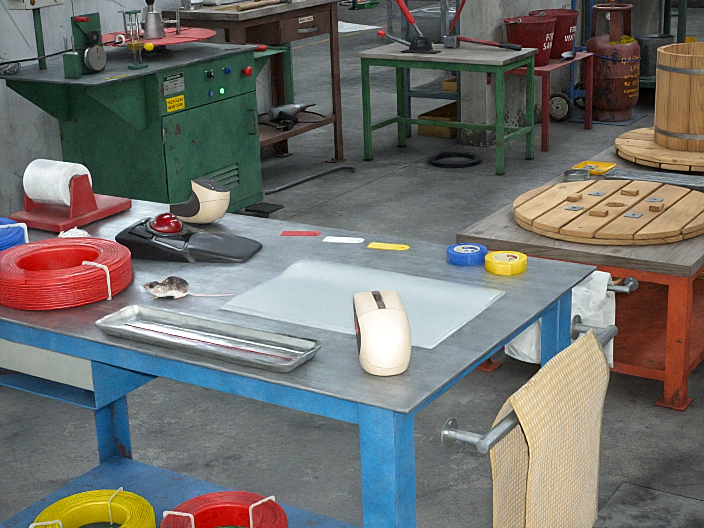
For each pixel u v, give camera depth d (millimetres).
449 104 6992
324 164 6153
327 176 5912
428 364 1564
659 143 4198
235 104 4897
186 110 4650
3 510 2908
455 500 2870
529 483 1564
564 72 7122
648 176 3968
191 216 2194
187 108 4652
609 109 6794
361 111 7436
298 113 6206
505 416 1600
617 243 3310
